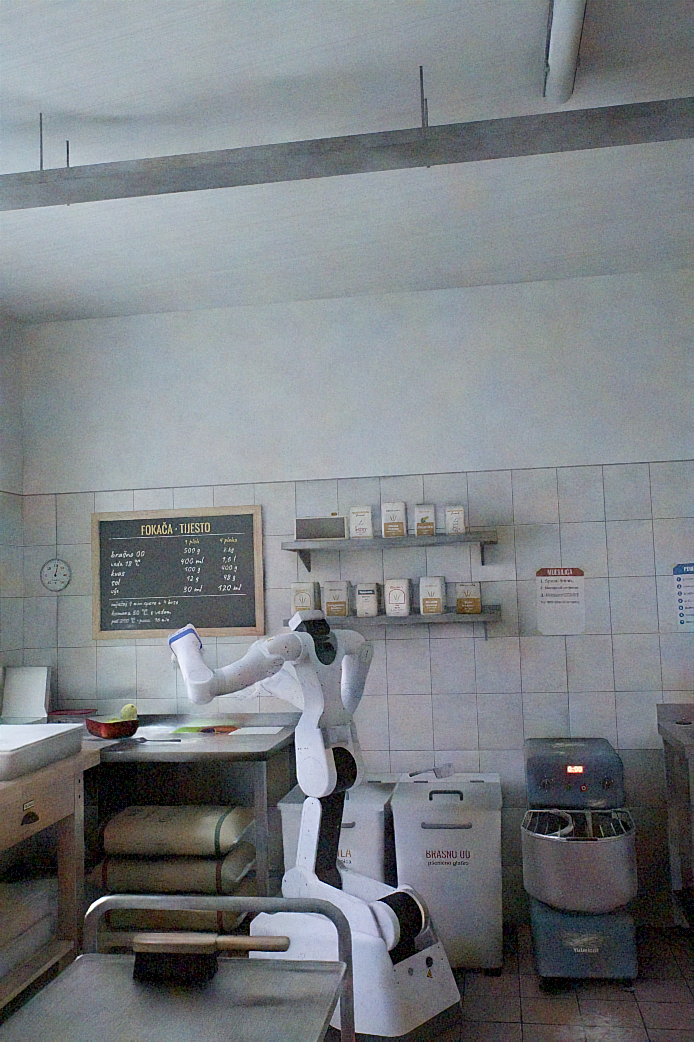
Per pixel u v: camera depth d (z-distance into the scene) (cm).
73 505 459.1
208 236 363.7
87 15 223.9
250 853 402.4
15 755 312.7
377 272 411.1
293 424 443.7
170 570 446.8
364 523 409.6
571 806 350.7
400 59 246.8
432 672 424.6
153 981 157.9
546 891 338.7
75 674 452.5
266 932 312.3
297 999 149.0
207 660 442.2
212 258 387.5
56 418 463.9
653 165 314.5
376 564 432.4
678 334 417.6
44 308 446.1
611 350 421.9
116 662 449.6
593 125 244.2
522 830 352.2
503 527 424.1
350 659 350.5
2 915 323.9
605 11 229.0
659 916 401.3
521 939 392.8
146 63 244.8
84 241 364.6
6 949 322.9
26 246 367.8
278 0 220.6
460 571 425.8
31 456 464.6
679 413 415.1
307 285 425.4
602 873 332.7
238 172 264.5
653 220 362.4
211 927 374.4
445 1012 303.6
